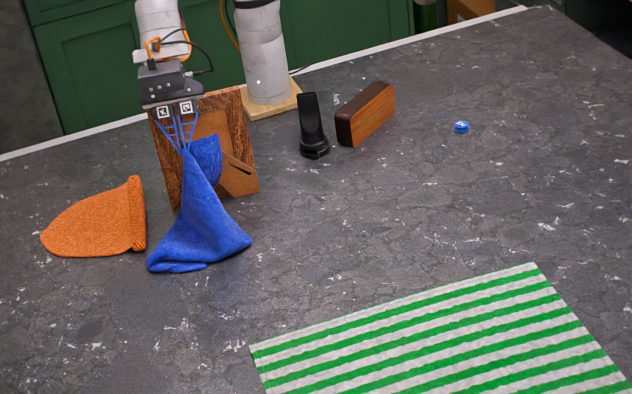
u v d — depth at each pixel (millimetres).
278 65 2020
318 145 1889
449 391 1373
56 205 1879
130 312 1599
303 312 1549
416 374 1407
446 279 1571
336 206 1766
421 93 2053
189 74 1621
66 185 1932
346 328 1502
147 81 1479
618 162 1771
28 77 3012
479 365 1406
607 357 1388
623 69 2035
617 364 1380
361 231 1698
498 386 1369
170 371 1478
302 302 1568
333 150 1917
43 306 1638
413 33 3512
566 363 1388
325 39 3398
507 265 1580
